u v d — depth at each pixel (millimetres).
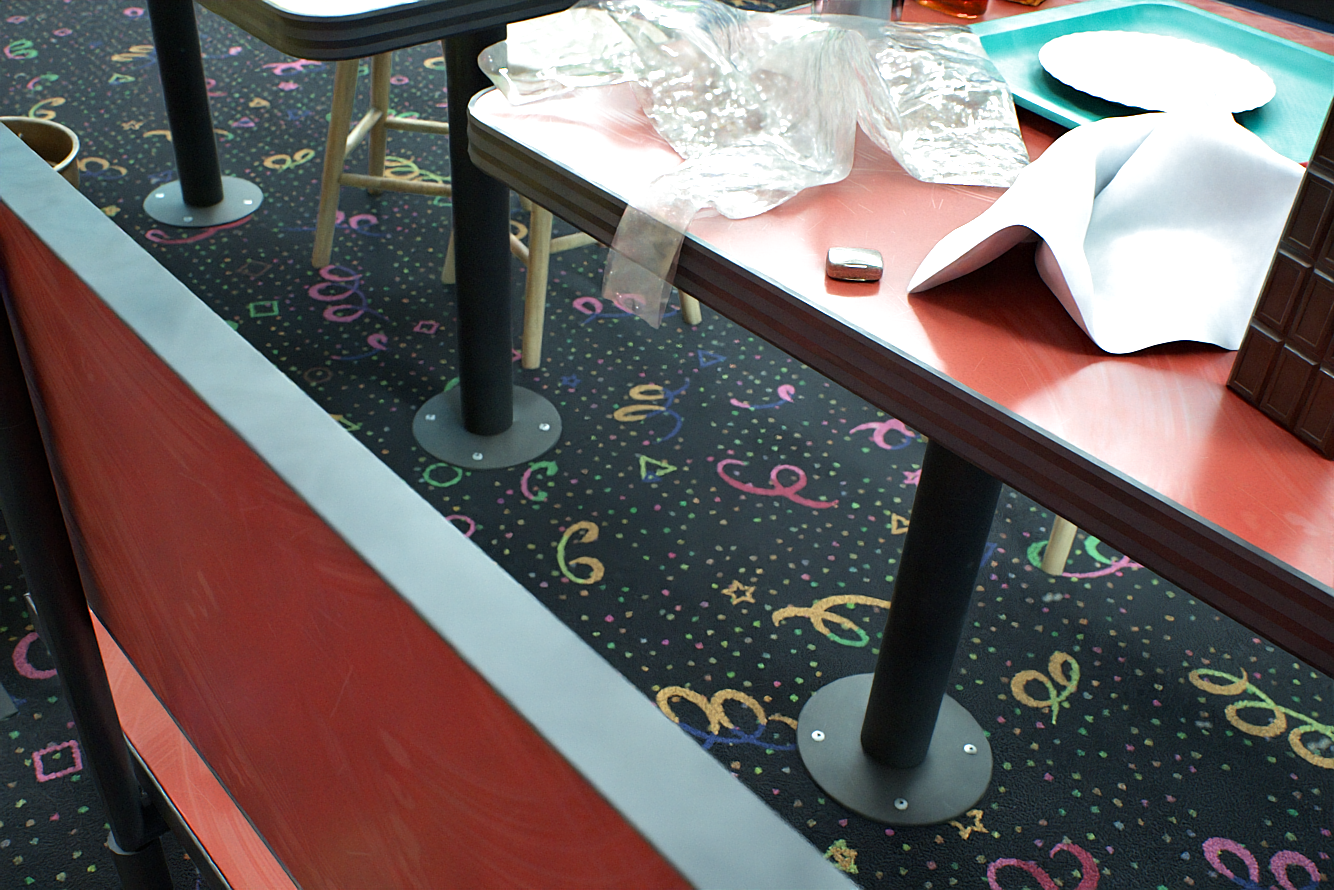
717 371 2052
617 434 1906
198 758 834
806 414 1966
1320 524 603
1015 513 1793
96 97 2833
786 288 761
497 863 392
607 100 982
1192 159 742
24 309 600
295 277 2238
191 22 2232
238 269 2253
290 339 2079
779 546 1718
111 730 780
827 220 835
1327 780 1436
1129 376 699
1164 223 763
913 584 1268
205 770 827
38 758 1392
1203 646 1598
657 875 310
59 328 562
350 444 423
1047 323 741
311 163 2607
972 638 1594
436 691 377
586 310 2187
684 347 2105
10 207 547
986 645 1585
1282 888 1321
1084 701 1517
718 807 313
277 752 547
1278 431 663
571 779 327
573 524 1738
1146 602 1658
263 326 2107
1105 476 631
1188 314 721
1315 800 1413
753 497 1799
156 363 470
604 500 1782
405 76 3001
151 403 495
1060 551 1677
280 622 472
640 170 885
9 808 1340
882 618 1616
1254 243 739
